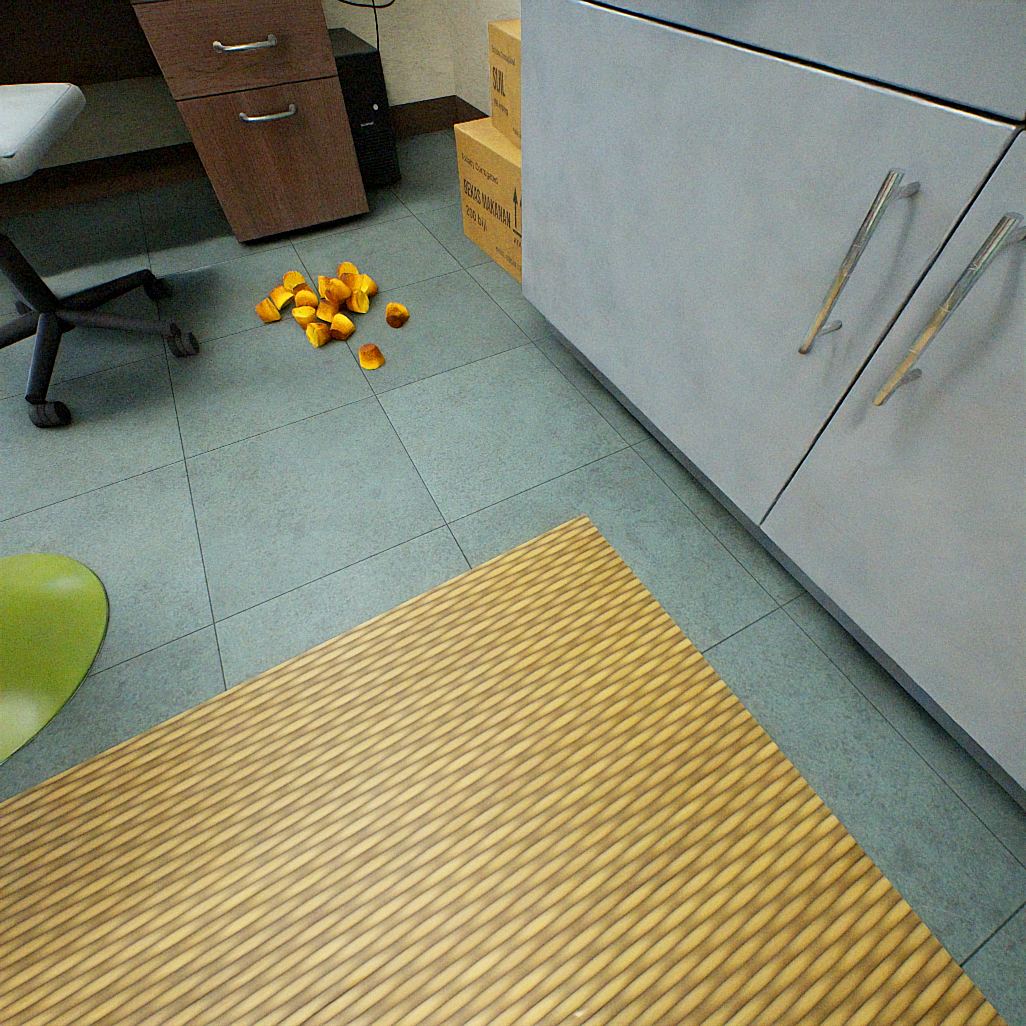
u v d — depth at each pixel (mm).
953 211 405
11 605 776
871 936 547
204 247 1537
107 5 1385
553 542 863
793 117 485
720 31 515
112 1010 523
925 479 507
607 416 1054
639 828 611
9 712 696
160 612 802
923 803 625
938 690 587
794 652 743
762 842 600
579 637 759
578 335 1000
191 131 1267
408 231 1575
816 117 467
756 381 649
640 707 696
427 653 749
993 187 378
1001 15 341
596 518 896
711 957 540
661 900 569
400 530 889
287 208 1481
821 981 527
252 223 1467
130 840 614
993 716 539
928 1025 506
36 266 1487
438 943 551
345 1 1661
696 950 543
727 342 667
